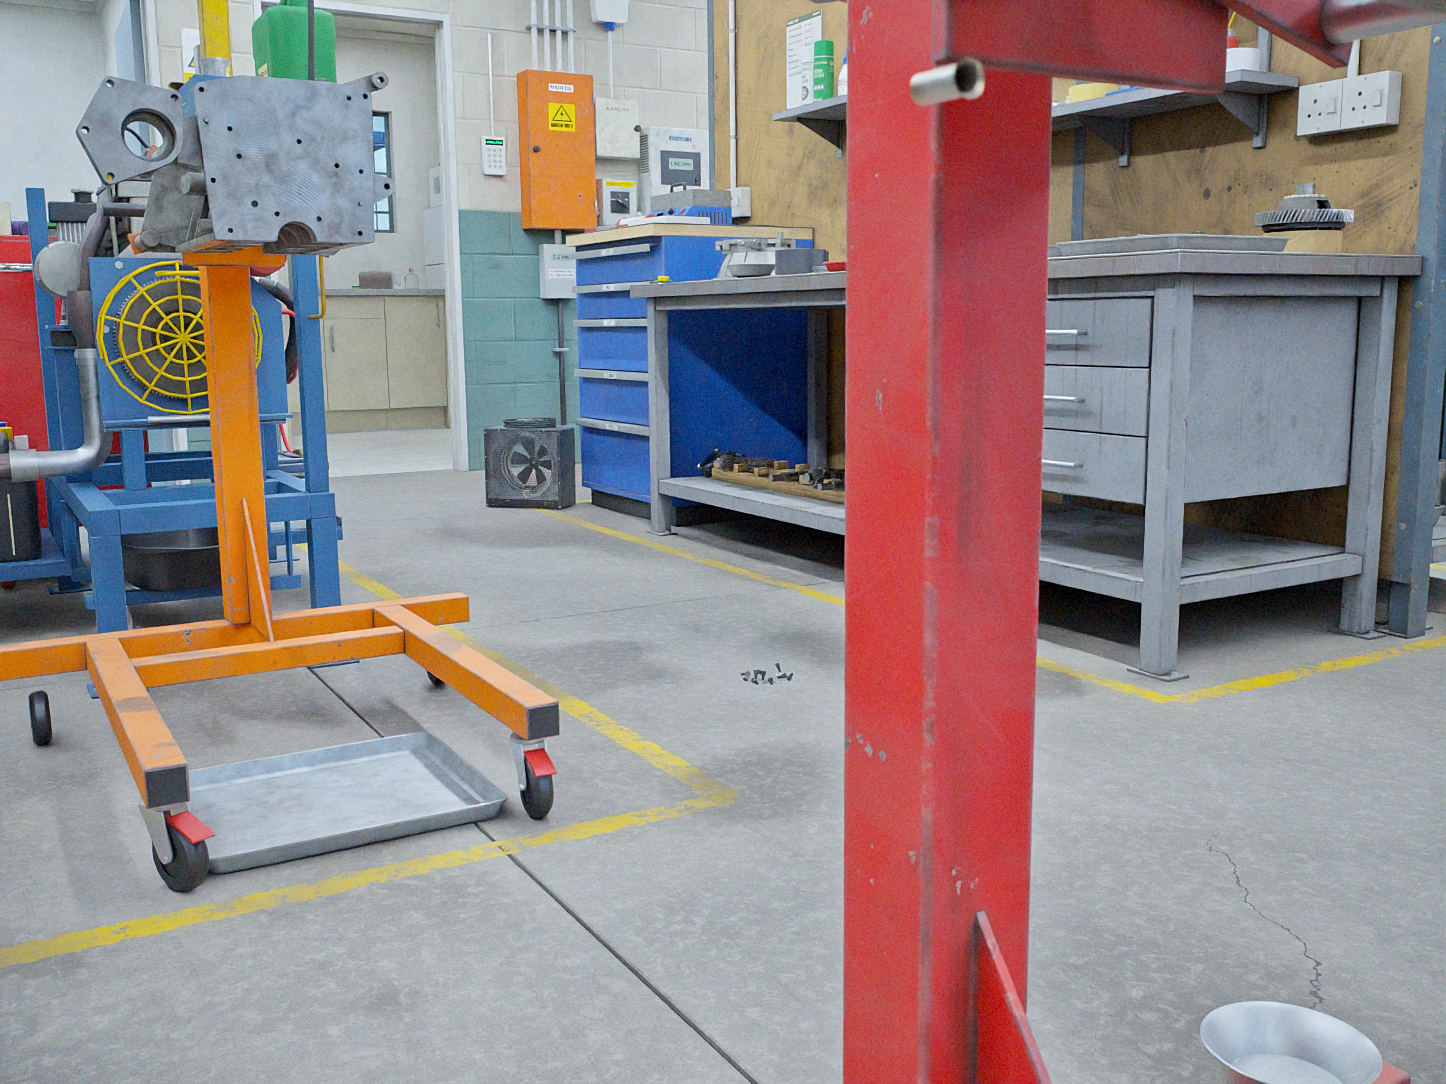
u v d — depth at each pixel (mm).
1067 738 2162
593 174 6182
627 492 4657
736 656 2714
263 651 2140
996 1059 651
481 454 6218
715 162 5076
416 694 2461
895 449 626
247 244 1827
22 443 2747
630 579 3540
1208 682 2483
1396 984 1357
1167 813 1831
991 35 514
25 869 1683
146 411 2764
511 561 3827
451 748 2145
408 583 3518
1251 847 1710
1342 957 1415
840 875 1638
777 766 2041
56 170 7891
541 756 1820
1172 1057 1228
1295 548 2871
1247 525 3118
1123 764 2033
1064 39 532
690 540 4161
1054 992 1348
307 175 1766
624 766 2049
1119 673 2553
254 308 2845
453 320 6105
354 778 2001
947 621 621
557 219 6122
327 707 2383
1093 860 1675
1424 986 1352
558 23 6072
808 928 1496
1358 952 1426
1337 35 593
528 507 4904
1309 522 2974
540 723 1795
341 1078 1208
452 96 5927
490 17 5967
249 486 2273
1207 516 3216
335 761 2063
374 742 2095
